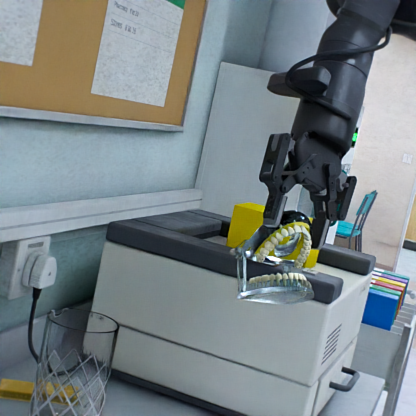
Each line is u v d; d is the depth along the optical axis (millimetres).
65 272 1316
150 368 1208
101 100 1259
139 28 1325
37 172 1155
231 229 1342
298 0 1770
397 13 1042
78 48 1152
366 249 8278
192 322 1181
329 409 1309
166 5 1405
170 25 1442
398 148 8117
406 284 2843
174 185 1703
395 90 8092
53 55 1093
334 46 969
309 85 930
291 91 963
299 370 1129
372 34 977
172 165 1663
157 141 1555
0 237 1052
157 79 1445
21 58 1021
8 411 1043
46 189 1192
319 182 959
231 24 1800
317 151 956
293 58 1786
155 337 1205
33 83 1063
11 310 1180
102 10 1192
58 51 1103
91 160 1308
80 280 1378
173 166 1670
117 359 1226
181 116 1605
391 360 2460
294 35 1779
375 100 8159
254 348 1150
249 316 1150
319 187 961
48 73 1092
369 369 2482
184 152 1712
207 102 1774
